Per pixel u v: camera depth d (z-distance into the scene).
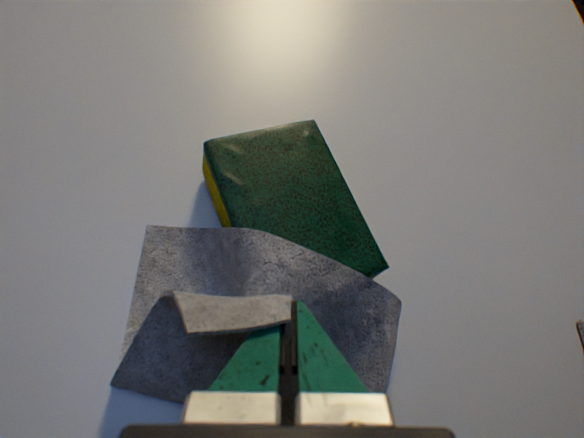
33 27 0.274
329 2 0.346
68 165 0.235
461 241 0.265
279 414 0.110
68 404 0.184
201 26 0.304
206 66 0.288
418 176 0.282
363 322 0.207
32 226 0.216
